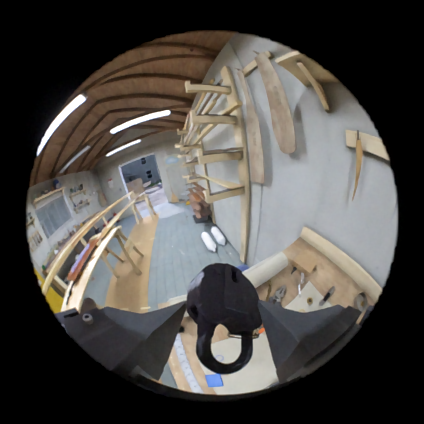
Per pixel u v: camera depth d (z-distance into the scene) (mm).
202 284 72
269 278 280
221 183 893
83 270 392
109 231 970
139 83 473
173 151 3289
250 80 257
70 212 1114
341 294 114
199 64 342
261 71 139
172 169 3577
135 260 1519
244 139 598
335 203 230
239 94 404
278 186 519
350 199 159
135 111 1212
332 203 244
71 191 1097
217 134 928
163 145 3055
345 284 129
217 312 54
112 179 2779
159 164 3318
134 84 450
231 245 1616
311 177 311
